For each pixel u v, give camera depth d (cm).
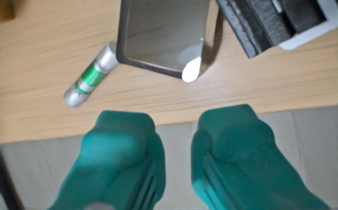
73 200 8.3
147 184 9.1
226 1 18.3
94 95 26.8
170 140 121.6
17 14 27.0
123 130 9.1
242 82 22.7
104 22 24.7
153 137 9.8
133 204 8.1
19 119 30.4
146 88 25.2
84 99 26.3
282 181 8.6
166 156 124.2
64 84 27.5
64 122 28.7
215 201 9.2
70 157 139.7
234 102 23.3
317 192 109.6
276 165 9.0
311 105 21.7
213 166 9.2
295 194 8.2
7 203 156.7
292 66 21.3
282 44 18.0
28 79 28.6
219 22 22.0
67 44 26.3
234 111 9.8
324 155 105.2
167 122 25.4
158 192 10.1
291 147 108.0
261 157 9.2
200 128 10.0
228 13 18.4
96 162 9.1
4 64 29.1
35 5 26.2
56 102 28.3
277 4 17.3
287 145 108.3
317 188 109.2
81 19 25.2
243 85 22.8
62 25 25.9
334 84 20.8
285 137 107.7
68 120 28.4
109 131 9.1
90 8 24.7
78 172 9.0
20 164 151.7
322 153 105.3
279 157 9.2
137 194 8.4
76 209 8.0
